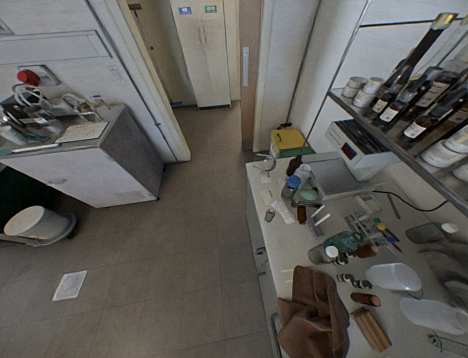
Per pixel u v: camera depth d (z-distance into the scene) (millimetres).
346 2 854
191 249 1402
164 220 1584
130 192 1458
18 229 1206
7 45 953
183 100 2998
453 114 329
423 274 503
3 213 1268
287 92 1536
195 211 1637
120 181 1307
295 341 417
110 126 1113
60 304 1184
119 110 1243
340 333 398
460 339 411
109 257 1381
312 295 470
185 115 2854
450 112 325
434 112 296
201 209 1649
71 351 1028
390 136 364
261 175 780
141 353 1013
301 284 494
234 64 2633
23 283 1277
